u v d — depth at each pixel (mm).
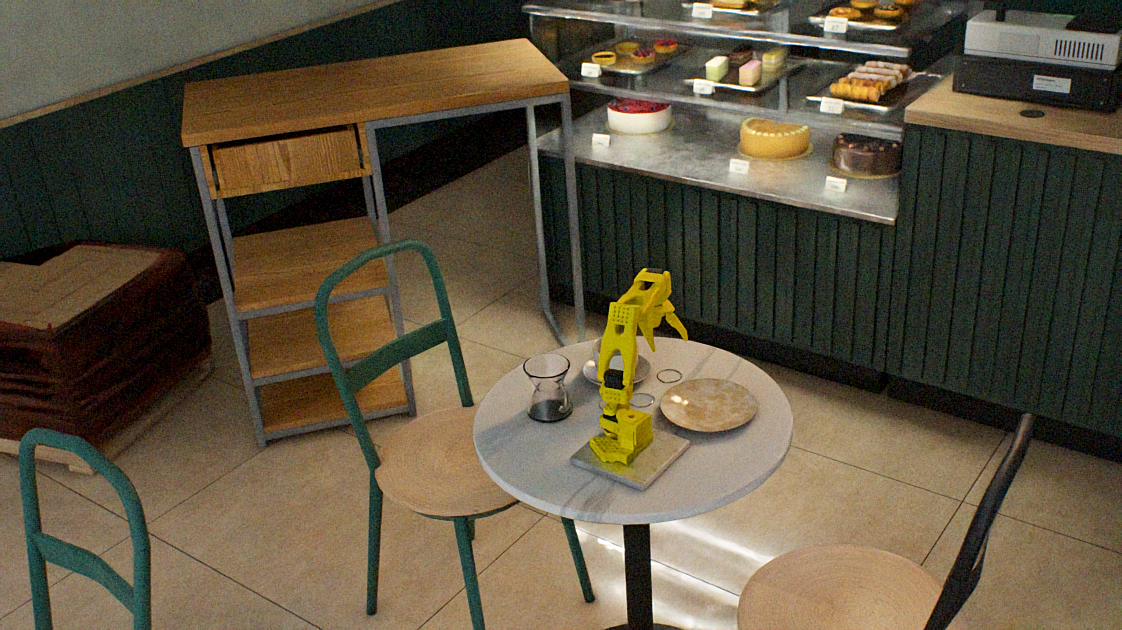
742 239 3472
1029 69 2916
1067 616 2592
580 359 2322
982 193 2952
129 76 4107
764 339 3618
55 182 3955
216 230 3058
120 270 3466
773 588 2069
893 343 3309
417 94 3114
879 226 3178
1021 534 2848
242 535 3024
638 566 2269
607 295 3904
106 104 4044
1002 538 2839
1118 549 2779
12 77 3760
